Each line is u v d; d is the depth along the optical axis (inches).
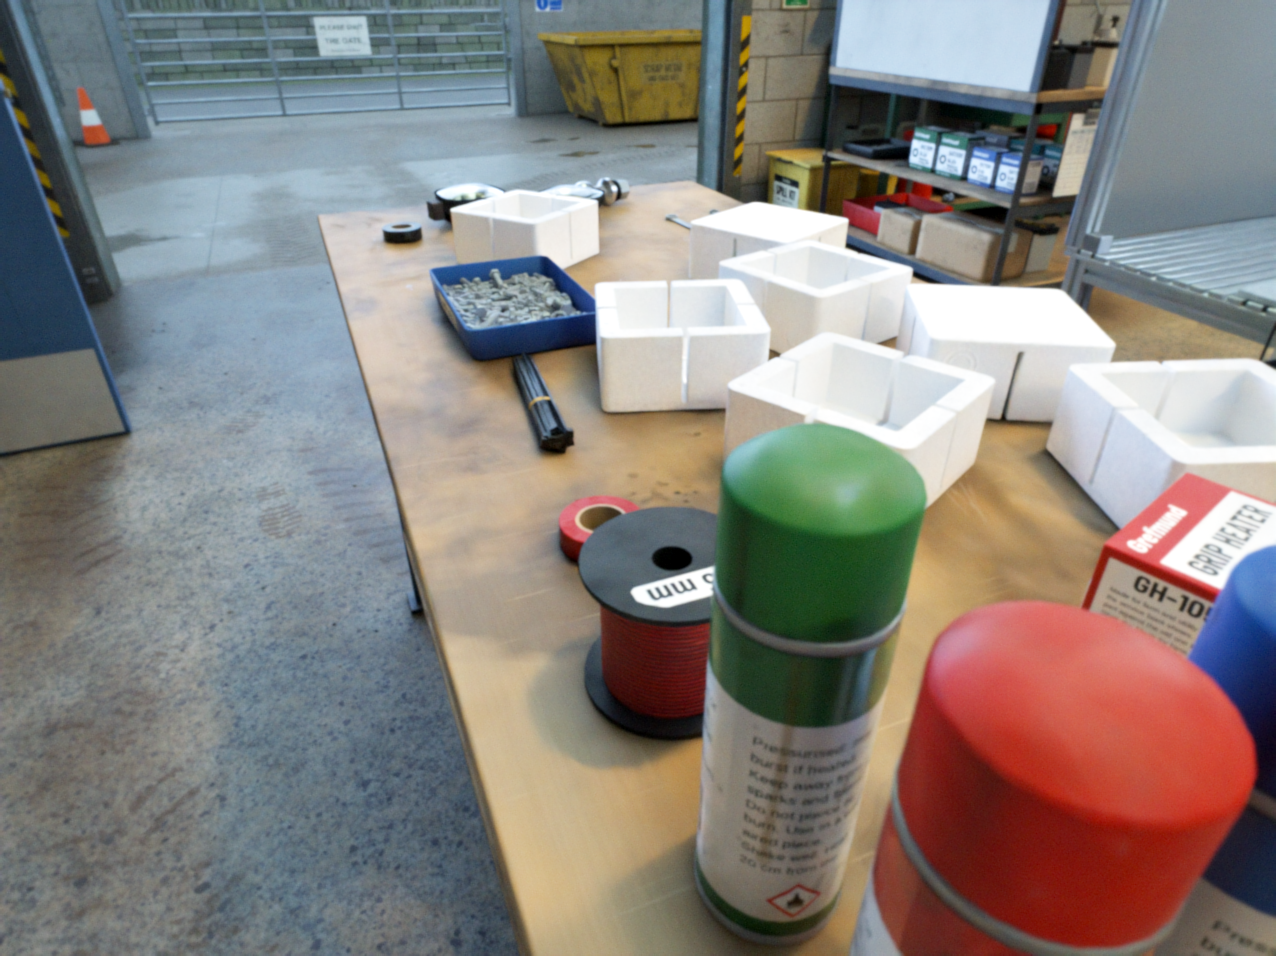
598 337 30.75
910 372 26.25
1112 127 63.71
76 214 137.81
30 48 129.89
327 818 54.31
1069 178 120.56
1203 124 69.03
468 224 44.54
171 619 71.60
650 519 17.99
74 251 140.29
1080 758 6.04
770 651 10.03
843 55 147.46
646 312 33.54
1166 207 72.27
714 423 29.11
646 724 17.02
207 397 110.71
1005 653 6.81
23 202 85.88
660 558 17.23
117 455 96.98
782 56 175.00
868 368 27.24
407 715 61.99
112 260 153.47
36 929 47.98
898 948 8.05
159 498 88.71
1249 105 70.02
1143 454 22.08
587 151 276.94
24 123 129.26
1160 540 17.47
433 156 270.13
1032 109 112.84
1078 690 6.45
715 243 41.56
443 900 49.38
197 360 121.82
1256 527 17.87
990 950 7.02
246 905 49.17
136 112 302.41
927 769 7.07
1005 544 22.71
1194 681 6.53
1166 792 5.88
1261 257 66.34
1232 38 65.59
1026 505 24.41
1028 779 6.10
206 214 201.52
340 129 323.70
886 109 190.88
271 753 58.96
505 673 18.52
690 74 323.97
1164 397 25.89
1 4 121.47
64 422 97.72
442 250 48.63
